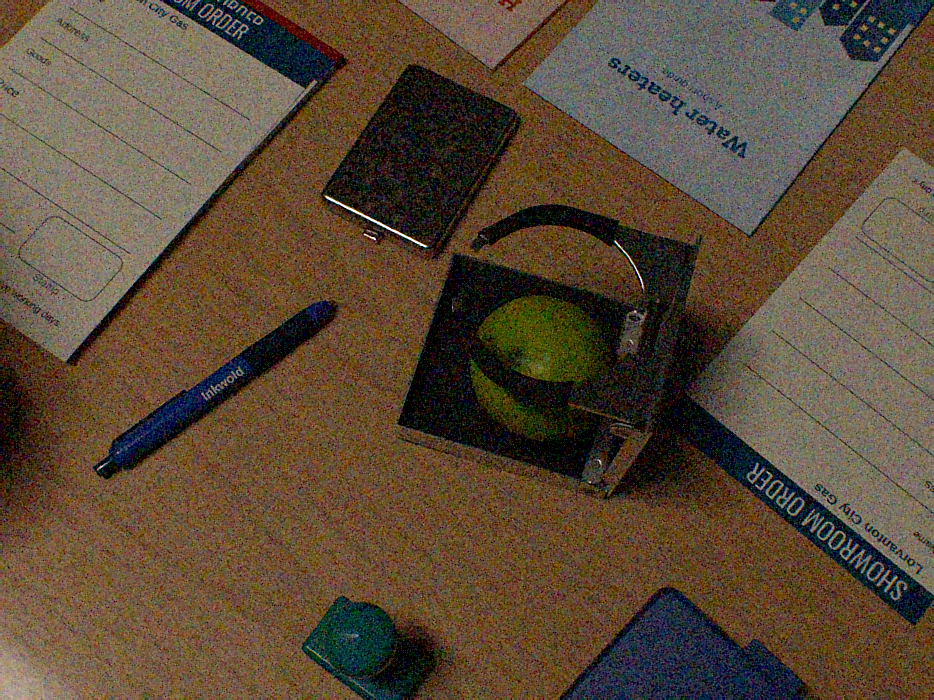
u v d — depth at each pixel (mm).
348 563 558
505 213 630
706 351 603
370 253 619
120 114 637
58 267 602
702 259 622
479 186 635
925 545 567
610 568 560
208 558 557
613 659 525
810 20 678
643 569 560
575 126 651
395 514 567
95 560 555
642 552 563
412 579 556
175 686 535
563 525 567
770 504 573
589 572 559
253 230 622
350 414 585
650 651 524
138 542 559
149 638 542
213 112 639
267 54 654
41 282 599
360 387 591
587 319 537
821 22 678
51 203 615
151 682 535
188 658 540
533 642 546
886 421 590
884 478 579
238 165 628
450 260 596
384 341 600
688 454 582
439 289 612
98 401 585
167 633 543
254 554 558
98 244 608
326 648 480
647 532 567
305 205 628
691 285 616
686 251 511
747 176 639
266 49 655
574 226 516
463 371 589
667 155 642
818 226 631
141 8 663
